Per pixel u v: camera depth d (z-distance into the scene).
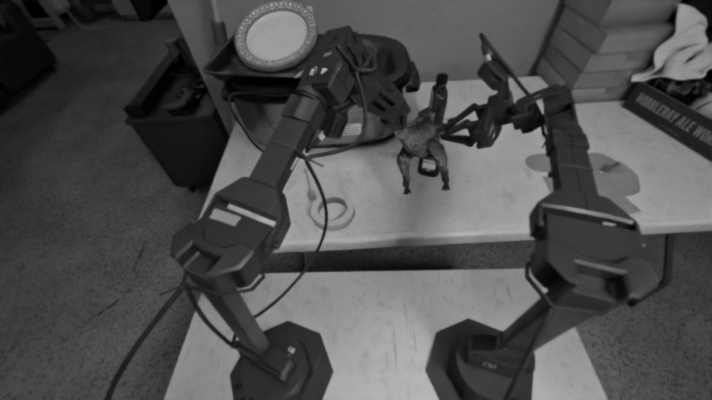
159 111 1.512
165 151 1.633
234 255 0.320
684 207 0.785
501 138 0.990
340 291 0.763
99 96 2.715
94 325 1.393
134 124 1.484
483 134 0.545
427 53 1.222
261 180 0.378
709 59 0.934
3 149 2.265
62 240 1.709
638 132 0.983
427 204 0.822
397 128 0.575
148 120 1.472
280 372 0.504
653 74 1.000
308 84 0.400
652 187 0.832
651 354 1.236
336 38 0.419
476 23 1.148
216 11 0.893
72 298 1.482
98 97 2.704
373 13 1.101
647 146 0.939
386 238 0.759
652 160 0.899
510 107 0.550
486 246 1.585
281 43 0.939
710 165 0.877
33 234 1.744
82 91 2.783
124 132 2.352
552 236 0.322
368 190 0.863
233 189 0.375
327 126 0.510
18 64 2.650
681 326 1.300
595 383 0.618
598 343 1.268
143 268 1.575
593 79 1.029
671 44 0.933
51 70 3.052
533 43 1.219
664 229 0.769
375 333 0.695
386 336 0.690
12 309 1.458
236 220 0.360
